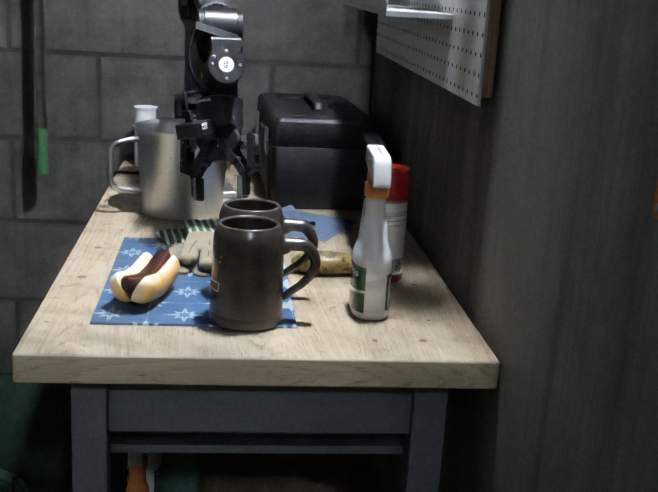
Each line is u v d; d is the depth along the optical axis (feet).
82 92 7.293
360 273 4.158
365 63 7.436
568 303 3.117
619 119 2.755
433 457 4.106
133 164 7.260
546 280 3.335
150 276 4.112
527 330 3.526
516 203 3.703
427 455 4.100
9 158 7.377
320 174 6.113
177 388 3.942
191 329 3.985
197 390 3.953
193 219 5.385
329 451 4.211
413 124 5.791
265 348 3.829
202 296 4.368
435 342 4.001
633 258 2.634
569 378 3.089
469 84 4.175
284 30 7.309
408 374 3.815
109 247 5.079
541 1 3.475
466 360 3.832
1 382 7.868
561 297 3.183
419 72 5.274
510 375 3.716
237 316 3.954
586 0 3.037
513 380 3.677
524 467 3.515
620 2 2.772
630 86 2.686
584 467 2.942
